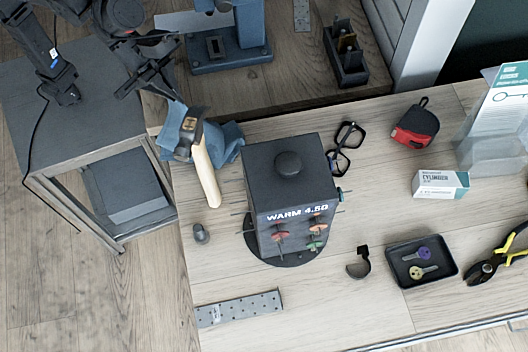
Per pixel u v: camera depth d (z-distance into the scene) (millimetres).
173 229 1993
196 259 1002
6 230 1999
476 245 1008
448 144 1106
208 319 950
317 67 1270
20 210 2034
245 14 1144
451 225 1026
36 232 1994
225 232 1025
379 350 1564
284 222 794
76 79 1354
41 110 1314
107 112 1309
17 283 1909
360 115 1139
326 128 1126
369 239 1016
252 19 1164
